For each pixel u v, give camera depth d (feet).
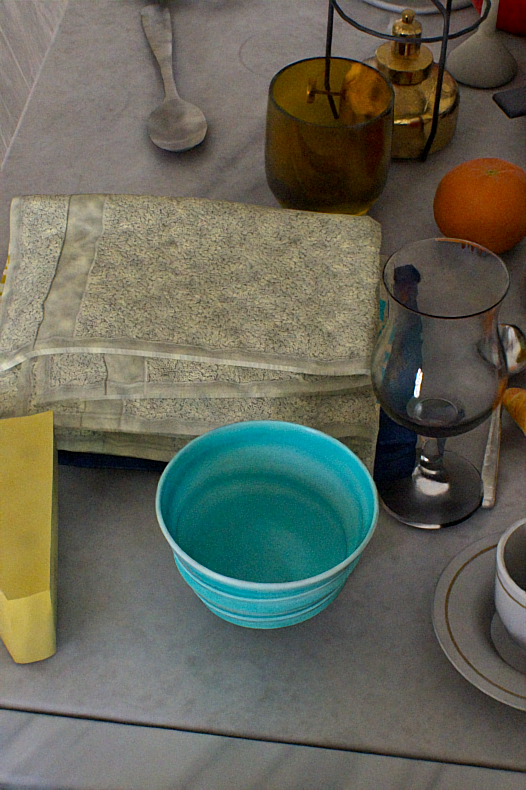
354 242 3.035
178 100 3.646
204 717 2.528
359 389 2.809
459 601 2.637
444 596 2.638
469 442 2.963
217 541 2.710
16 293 3.003
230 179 3.498
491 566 2.692
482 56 3.746
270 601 2.473
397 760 2.483
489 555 2.705
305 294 2.938
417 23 3.461
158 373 2.814
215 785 2.443
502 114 3.698
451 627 2.596
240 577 2.693
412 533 2.805
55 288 2.948
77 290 2.933
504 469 2.918
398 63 3.487
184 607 2.678
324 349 2.839
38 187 3.460
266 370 2.826
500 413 2.969
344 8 3.998
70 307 2.903
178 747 2.488
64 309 2.902
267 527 2.739
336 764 2.475
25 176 3.485
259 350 2.834
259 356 2.826
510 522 2.829
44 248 3.044
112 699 2.547
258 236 3.050
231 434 2.663
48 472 2.660
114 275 2.955
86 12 3.952
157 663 2.598
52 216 3.075
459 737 2.515
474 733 2.521
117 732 2.504
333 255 3.015
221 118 3.656
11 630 2.521
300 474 2.695
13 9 5.511
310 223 3.084
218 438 2.655
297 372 2.825
